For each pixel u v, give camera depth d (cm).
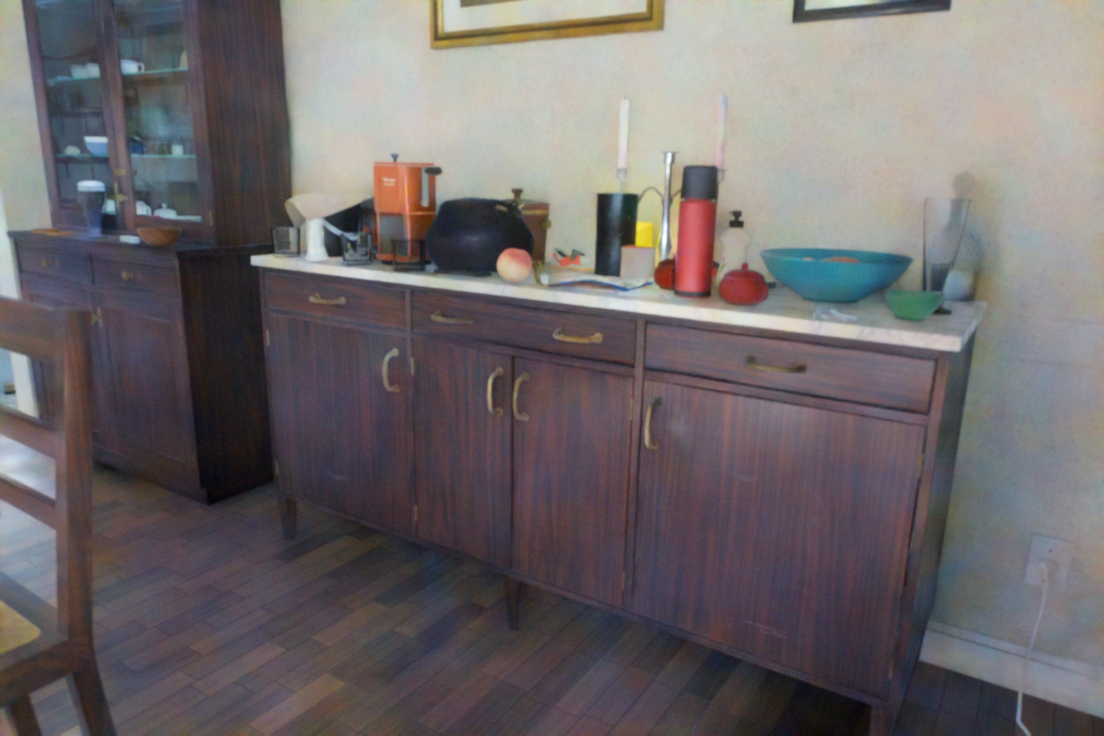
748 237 165.4
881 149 171.7
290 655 184.6
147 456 275.6
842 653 149.4
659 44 194.3
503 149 225.5
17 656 108.4
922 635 168.7
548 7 207.4
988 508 174.1
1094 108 150.1
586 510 175.8
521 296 172.1
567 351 170.2
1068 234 156.2
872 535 141.9
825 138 177.5
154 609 202.6
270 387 229.5
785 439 147.2
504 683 176.1
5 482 122.8
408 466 204.4
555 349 171.8
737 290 150.6
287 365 223.4
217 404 261.5
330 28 252.6
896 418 135.6
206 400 257.8
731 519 156.6
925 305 137.3
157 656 183.2
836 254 174.6
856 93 172.2
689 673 180.9
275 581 217.5
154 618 198.5
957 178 164.8
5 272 341.5
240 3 247.4
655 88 197.1
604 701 170.7
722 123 176.3
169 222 265.2
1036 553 169.6
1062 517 166.6
